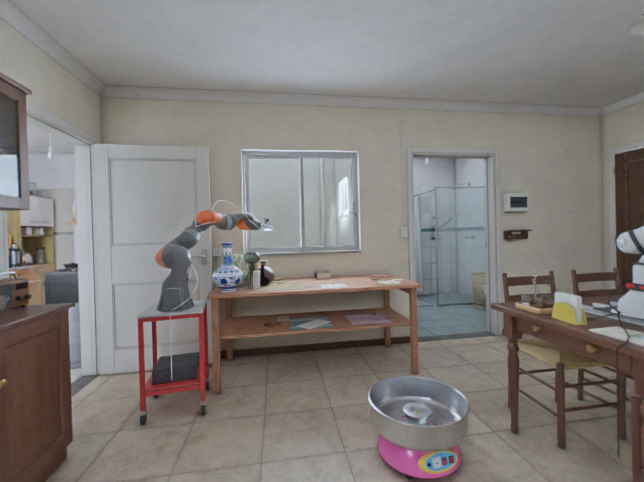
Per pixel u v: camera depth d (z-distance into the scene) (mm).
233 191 3134
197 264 2924
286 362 2974
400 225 3405
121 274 2804
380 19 2089
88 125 2733
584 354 1415
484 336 3569
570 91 3257
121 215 2813
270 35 2227
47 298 3203
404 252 3414
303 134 3238
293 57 2510
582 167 3753
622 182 3563
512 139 3608
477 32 2250
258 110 3167
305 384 2527
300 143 3234
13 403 1360
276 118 3195
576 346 1450
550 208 3689
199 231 2435
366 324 2688
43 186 5009
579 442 1763
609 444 1741
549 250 3690
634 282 1504
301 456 1706
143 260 2838
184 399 2339
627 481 1486
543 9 2032
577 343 1445
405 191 3412
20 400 1397
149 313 2089
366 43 2348
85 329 2795
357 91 3137
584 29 2247
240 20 2065
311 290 2485
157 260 2200
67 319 1719
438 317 4407
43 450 1532
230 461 1681
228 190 3126
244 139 3148
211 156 3100
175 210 2897
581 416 2006
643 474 1340
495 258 3580
